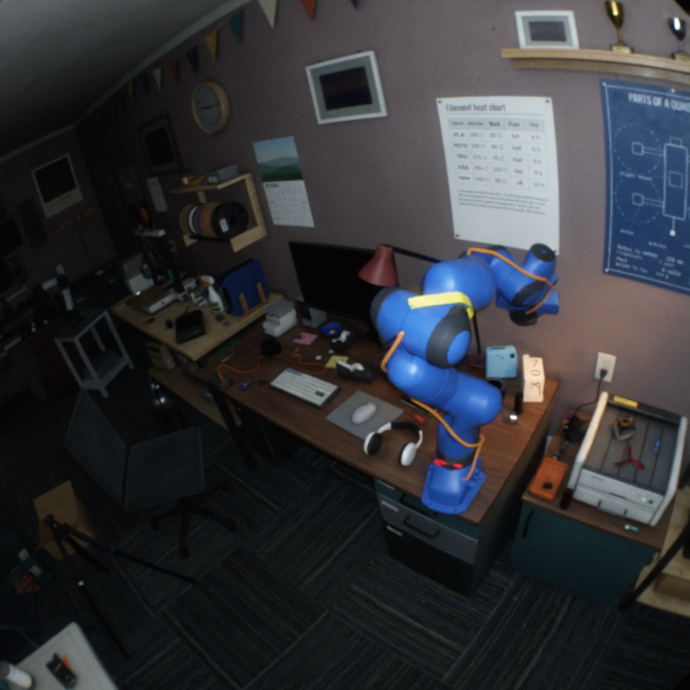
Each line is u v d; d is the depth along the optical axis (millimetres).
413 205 1548
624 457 1062
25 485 2573
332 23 1265
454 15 989
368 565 1785
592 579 1205
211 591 1770
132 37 1470
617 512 1051
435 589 1606
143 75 2176
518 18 817
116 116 2717
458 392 1019
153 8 1181
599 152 968
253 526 2087
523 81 998
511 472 1222
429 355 768
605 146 943
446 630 1426
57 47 1103
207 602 1717
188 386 2951
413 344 789
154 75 2103
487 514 1187
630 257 1067
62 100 2105
